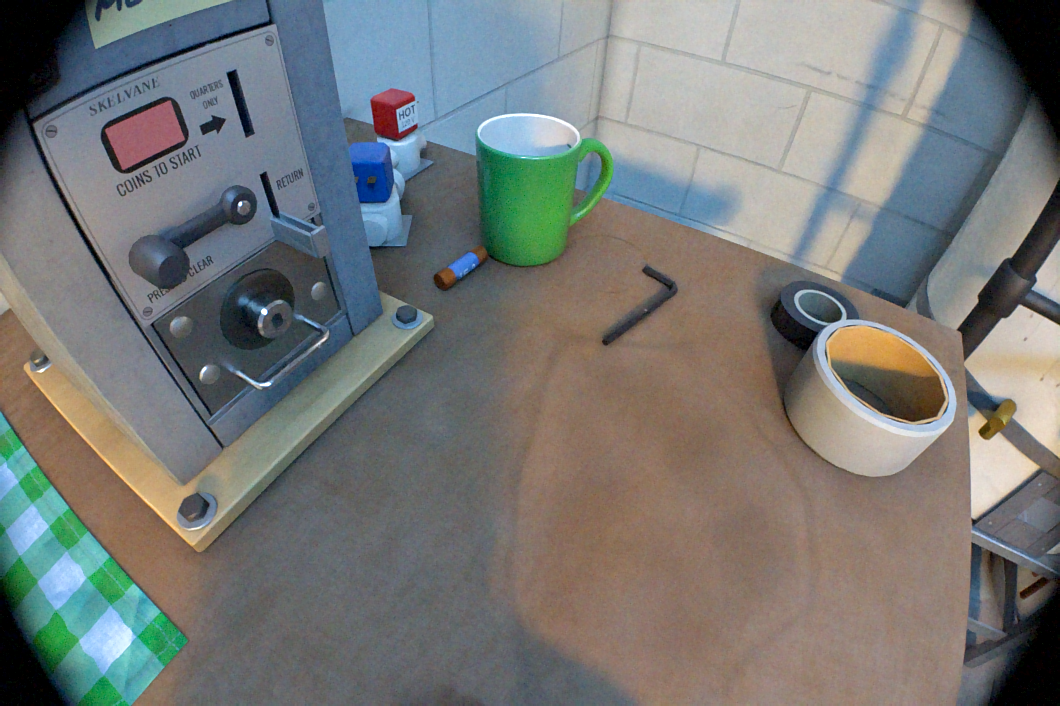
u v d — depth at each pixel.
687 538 0.261
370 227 0.397
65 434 0.279
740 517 0.270
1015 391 0.626
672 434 0.305
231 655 0.210
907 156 0.986
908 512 0.274
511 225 0.379
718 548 0.258
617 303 0.385
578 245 0.435
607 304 0.384
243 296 0.236
